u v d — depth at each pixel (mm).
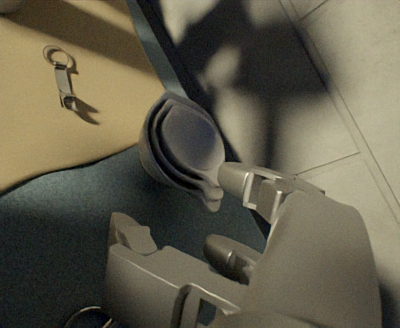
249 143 533
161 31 566
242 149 546
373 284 89
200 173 288
